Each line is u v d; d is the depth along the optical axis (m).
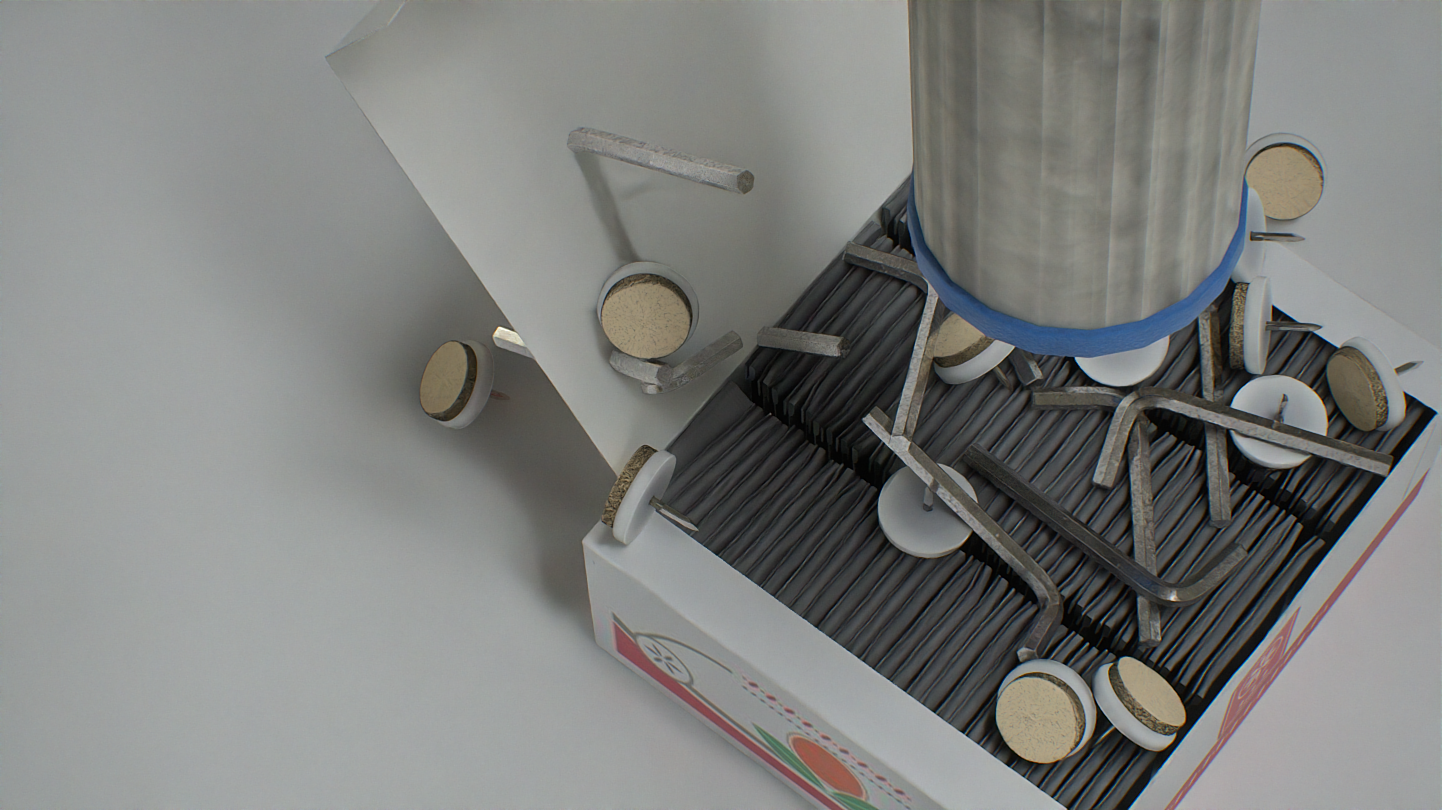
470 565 0.872
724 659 0.798
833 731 0.784
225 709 0.855
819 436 0.830
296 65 0.940
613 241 0.790
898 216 0.844
